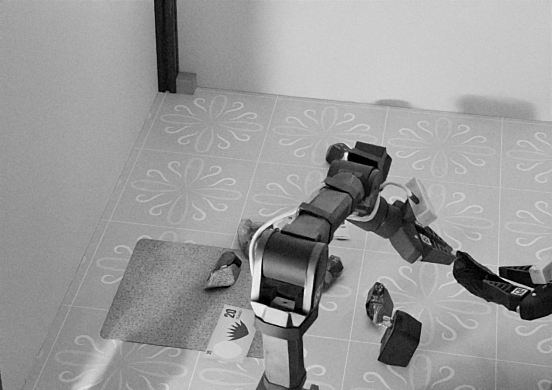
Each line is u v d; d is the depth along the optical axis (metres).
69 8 2.011
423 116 2.653
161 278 2.205
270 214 2.365
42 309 2.043
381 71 2.637
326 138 2.579
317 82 2.679
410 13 2.545
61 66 2.001
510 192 2.435
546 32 2.522
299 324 1.566
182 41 2.674
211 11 2.619
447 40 2.568
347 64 2.640
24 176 1.877
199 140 2.565
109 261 2.244
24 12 1.800
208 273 2.218
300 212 1.662
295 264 1.544
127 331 2.093
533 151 2.551
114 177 2.414
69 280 2.182
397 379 2.015
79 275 2.211
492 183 2.459
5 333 1.872
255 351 2.058
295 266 1.544
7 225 1.825
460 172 2.487
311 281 1.542
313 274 1.537
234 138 2.573
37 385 1.992
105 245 2.281
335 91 2.685
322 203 1.680
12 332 1.904
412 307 2.157
